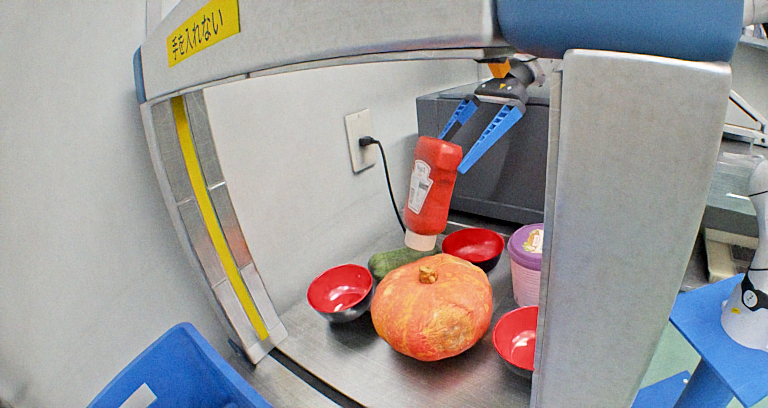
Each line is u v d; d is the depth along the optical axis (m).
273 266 0.535
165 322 0.344
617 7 0.066
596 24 0.070
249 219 0.477
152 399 0.304
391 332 0.426
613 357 0.116
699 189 0.080
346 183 0.670
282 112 0.494
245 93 0.421
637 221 0.091
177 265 0.363
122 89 0.232
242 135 0.435
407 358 0.473
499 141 0.689
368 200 0.742
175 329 0.288
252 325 0.422
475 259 0.671
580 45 0.076
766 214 0.577
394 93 0.740
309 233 0.603
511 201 0.742
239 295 0.396
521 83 0.515
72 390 0.149
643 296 0.100
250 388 0.246
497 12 0.081
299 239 0.583
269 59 0.120
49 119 0.121
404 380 0.439
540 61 0.520
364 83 0.650
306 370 0.443
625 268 0.099
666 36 0.066
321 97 0.561
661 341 1.430
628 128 0.081
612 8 0.067
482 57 0.091
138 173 0.287
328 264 0.662
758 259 0.614
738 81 1.455
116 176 0.253
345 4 0.095
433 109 0.715
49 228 0.146
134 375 0.222
